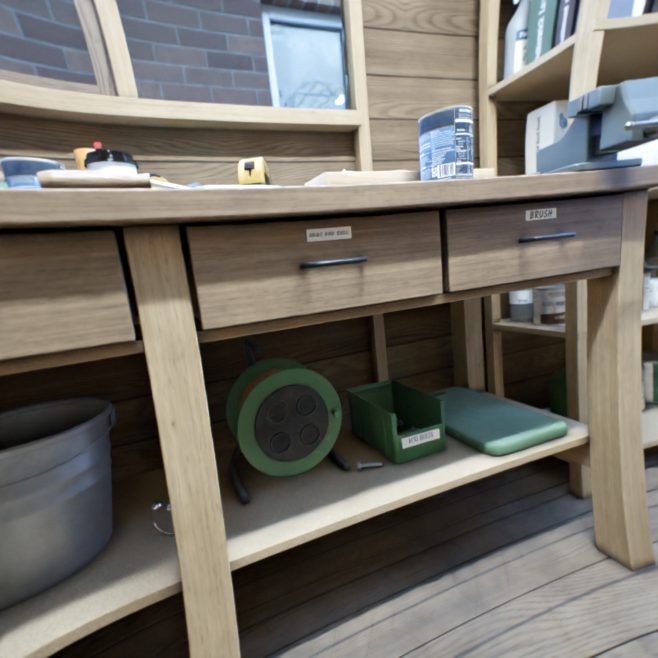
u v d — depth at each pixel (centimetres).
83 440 72.6
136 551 77.5
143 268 54.8
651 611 92.4
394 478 91.5
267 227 59.8
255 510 85.3
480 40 133.8
